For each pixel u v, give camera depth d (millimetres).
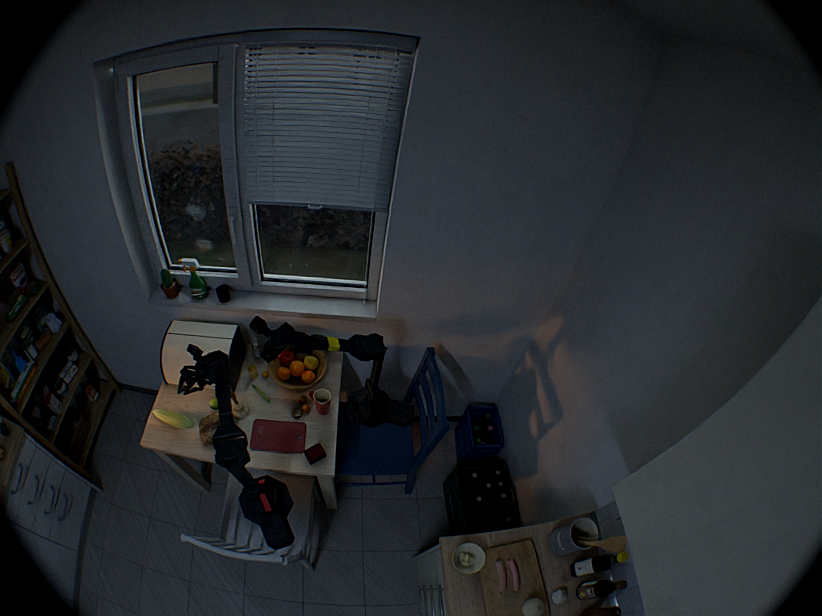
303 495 1346
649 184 946
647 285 972
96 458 1401
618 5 656
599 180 1135
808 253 399
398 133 1094
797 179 401
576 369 1345
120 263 1164
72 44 455
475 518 1753
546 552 930
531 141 1027
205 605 1052
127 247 1118
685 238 805
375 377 1280
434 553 1138
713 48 538
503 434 1980
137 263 1215
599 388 1178
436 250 1320
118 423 1648
